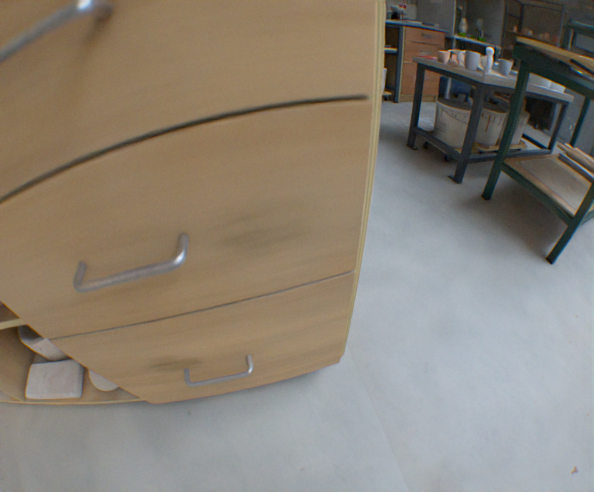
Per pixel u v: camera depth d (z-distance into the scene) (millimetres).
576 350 567
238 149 193
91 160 158
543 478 327
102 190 176
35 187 148
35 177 143
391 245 1017
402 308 811
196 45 133
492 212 1132
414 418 558
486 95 2564
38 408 522
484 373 609
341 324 445
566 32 610
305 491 450
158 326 312
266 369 499
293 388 654
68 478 381
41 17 75
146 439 529
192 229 230
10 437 401
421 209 1171
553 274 818
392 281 892
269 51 150
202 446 532
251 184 218
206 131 176
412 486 427
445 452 474
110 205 187
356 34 153
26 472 335
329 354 533
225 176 205
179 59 136
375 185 1332
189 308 303
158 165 181
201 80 150
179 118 163
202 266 263
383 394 620
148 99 146
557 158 1101
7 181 131
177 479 457
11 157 123
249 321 357
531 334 661
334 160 224
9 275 183
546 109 1344
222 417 595
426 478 435
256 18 132
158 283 261
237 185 214
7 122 106
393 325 770
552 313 695
